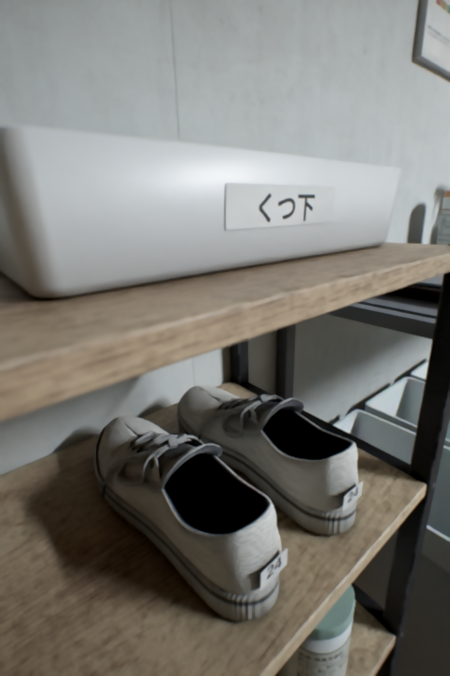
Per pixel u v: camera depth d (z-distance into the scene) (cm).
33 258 12.5
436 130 83.5
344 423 79.6
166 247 15.5
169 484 33.2
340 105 59.4
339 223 23.3
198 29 40.4
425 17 66.8
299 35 50.2
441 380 31.1
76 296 14.2
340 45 56.0
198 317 11.2
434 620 55.3
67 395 9.0
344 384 83.2
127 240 14.3
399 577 39.6
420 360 112.5
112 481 31.6
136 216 14.2
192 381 52.6
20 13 30.0
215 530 27.9
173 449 28.7
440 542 50.6
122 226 14.0
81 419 42.6
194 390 44.5
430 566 53.2
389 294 54.0
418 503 35.6
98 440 38.1
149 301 13.0
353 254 24.0
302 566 26.8
